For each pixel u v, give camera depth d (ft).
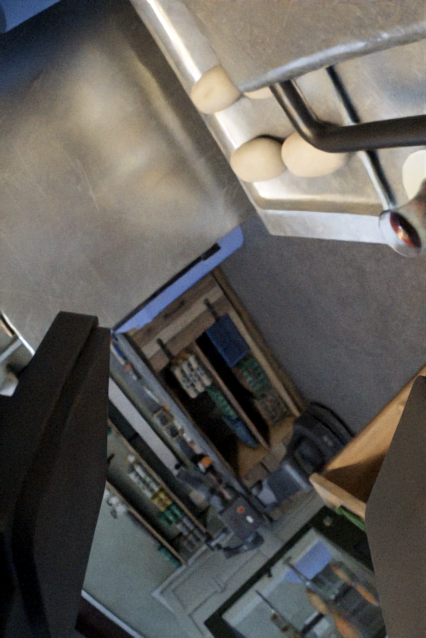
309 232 2.757
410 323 8.699
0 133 2.335
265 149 2.306
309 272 10.153
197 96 2.252
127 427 15.176
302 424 14.450
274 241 10.345
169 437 15.109
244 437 15.598
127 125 2.680
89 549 0.253
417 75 1.534
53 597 0.175
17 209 2.495
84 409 0.208
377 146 1.296
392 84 1.641
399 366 9.989
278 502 14.079
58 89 2.428
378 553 0.283
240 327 14.337
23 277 2.599
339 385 12.921
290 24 1.110
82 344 0.219
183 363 14.035
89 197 2.680
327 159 1.986
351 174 2.160
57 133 2.497
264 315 13.528
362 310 9.621
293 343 13.335
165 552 15.606
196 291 13.236
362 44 1.020
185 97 2.800
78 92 2.489
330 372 12.794
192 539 16.356
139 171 2.784
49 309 2.713
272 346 14.679
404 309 8.553
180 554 16.471
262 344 14.776
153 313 10.742
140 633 16.880
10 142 2.378
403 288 8.171
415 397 0.267
